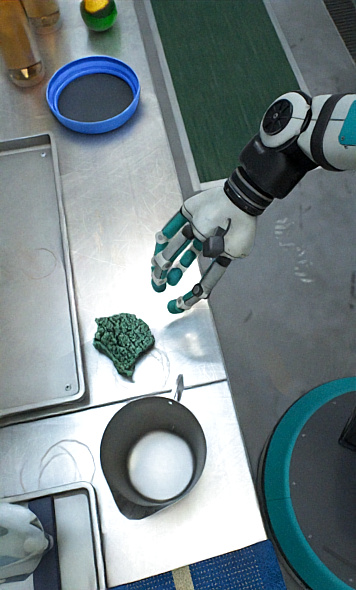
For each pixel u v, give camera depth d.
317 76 2.177
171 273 0.694
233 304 1.723
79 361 0.711
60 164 0.910
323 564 1.147
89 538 0.638
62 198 0.877
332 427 1.277
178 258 0.816
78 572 0.622
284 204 1.894
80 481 0.651
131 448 0.684
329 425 1.280
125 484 0.629
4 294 0.792
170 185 0.880
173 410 0.602
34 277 0.804
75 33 1.062
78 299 0.791
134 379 0.731
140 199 0.870
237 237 0.593
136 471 0.673
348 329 1.668
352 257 1.785
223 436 0.691
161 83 2.194
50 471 0.680
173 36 2.318
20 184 0.886
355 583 1.128
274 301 1.722
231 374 1.616
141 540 0.639
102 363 0.743
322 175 1.946
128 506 0.536
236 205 0.584
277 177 0.548
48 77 1.008
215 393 0.718
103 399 0.720
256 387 1.595
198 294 0.616
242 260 1.796
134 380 0.730
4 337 0.760
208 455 0.681
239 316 1.703
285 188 0.562
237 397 1.583
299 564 1.188
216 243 0.527
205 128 2.068
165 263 0.612
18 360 0.744
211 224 0.582
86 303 0.787
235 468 0.673
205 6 2.401
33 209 0.862
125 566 0.627
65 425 0.706
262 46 2.265
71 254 0.827
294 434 1.275
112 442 0.595
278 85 2.157
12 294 0.792
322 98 0.505
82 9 1.012
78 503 0.656
